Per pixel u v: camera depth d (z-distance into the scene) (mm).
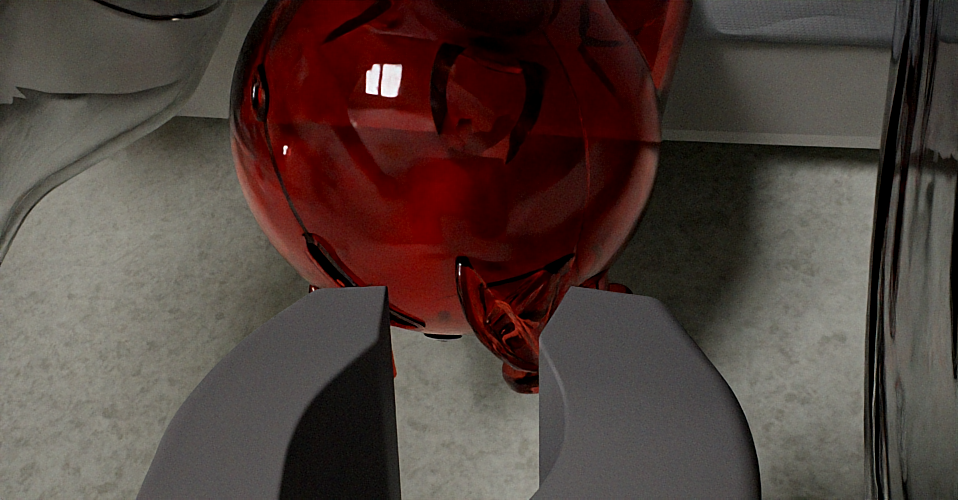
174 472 154
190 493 150
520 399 364
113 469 400
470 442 363
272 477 152
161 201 449
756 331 350
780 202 367
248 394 170
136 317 427
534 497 148
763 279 357
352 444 184
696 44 323
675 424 161
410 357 384
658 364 178
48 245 457
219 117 433
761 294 355
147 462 397
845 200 361
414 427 372
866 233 354
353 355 181
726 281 361
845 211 359
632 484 150
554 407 177
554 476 151
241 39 381
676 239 373
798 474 328
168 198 449
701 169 381
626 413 164
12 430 421
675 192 380
